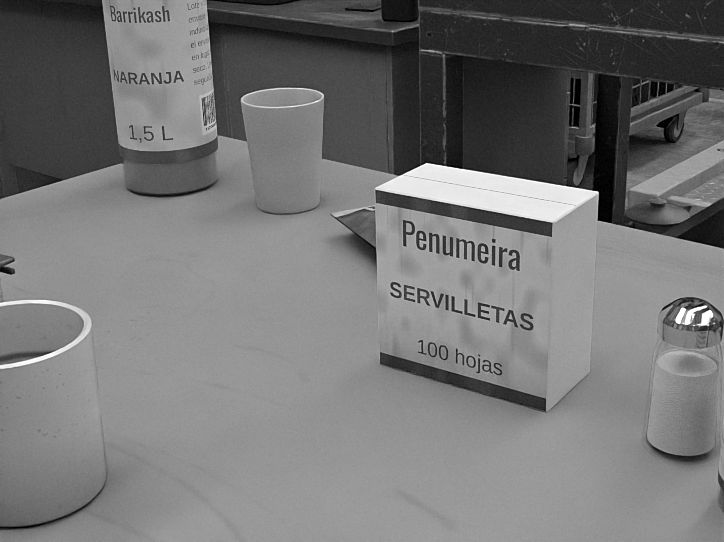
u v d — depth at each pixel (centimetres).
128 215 101.2
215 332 77.5
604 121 215.5
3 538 55.8
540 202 64.3
